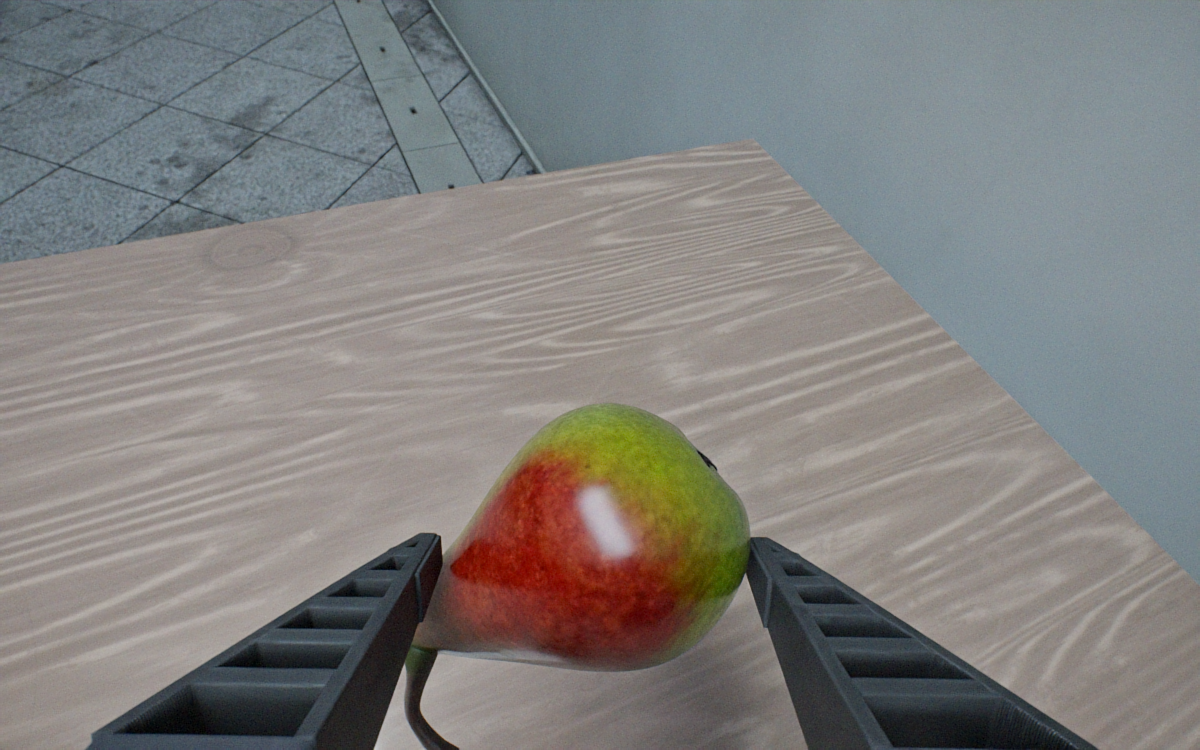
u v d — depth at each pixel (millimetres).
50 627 366
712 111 986
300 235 603
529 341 541
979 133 600
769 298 603
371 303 554
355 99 2132
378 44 2403
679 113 1070
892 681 96
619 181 707
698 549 120
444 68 2327
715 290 603
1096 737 377
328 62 2280
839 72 740
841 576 428
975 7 571
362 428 471
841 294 616
